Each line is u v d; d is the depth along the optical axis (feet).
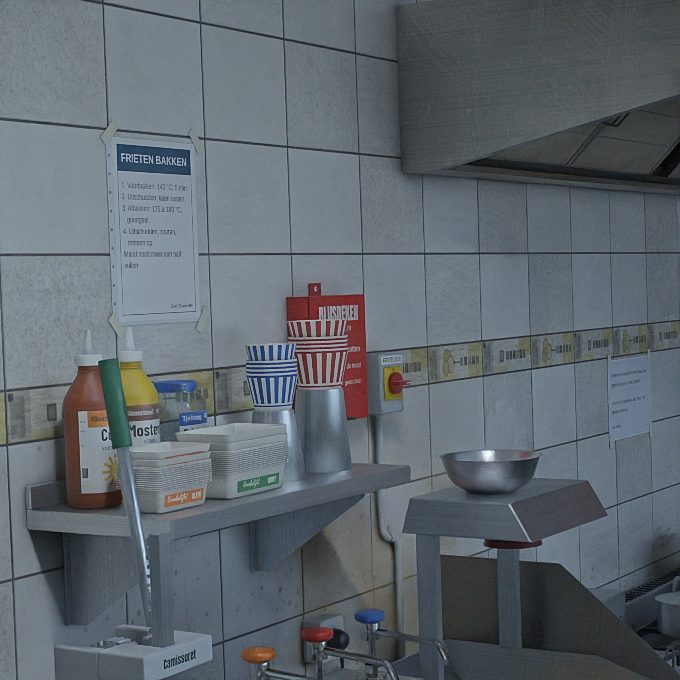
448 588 10.368
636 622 13.325
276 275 9.347
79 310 7.893
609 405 13.526
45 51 7.699
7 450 7.471
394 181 10.512
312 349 8.613
